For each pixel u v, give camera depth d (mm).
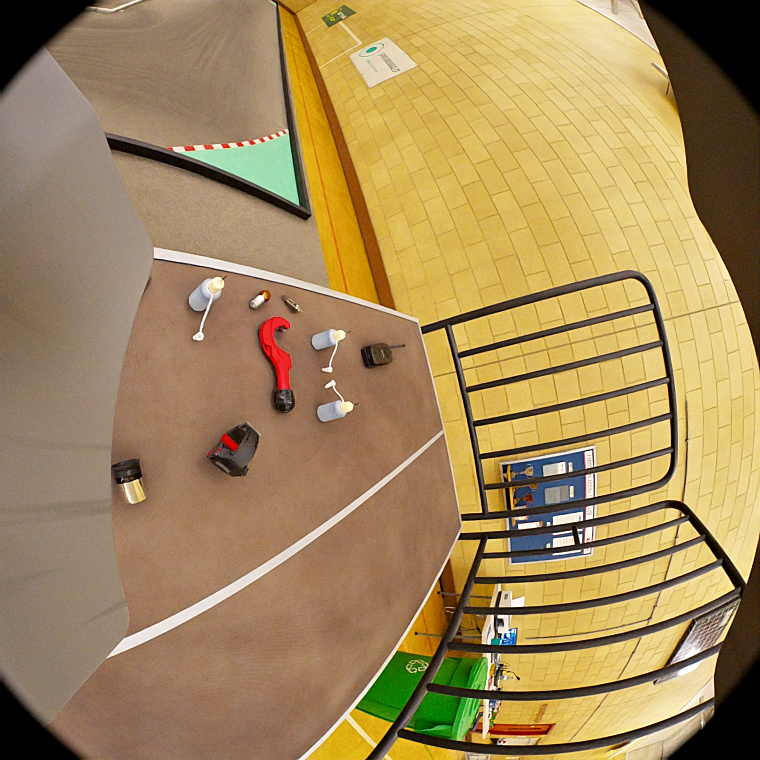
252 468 376
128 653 120
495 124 1873
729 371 1010
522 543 2219
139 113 642
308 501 453
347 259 2422
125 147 631
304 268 1842
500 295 2205
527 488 2194
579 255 1782
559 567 2018
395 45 2099
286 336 497
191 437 306
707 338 1158
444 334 2505
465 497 2524
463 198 2229
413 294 2616
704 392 1219
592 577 1810
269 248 1567
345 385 625
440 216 2373
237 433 344
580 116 1350
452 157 2195
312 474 478
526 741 2003
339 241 2367
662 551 433
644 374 1590
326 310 622
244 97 1423
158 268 290
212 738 107
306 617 363
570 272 1854
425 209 2439
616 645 1441
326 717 274
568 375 1972
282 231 1699
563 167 1657
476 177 2121
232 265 409
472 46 1600
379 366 783
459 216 2281
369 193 2727
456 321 1107
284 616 330
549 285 1970
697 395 1270
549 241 1903
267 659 267
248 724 166
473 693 324
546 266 1959
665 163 978
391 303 2721
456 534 1069
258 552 340
